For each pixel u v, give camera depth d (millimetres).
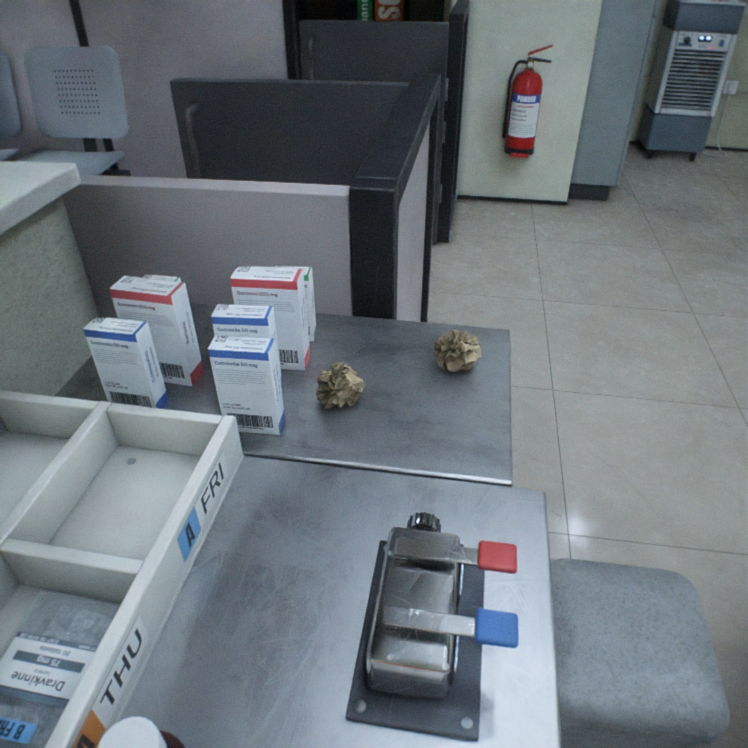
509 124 2965
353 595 475
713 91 3640
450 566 435
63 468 518
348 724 396
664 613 888
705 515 1563
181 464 583
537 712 401
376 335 777
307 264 830
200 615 461
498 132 3119
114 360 618
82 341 905
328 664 430
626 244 2888
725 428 1833
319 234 800
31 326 790
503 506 546
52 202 805
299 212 785
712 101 3671
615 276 2626
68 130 2708
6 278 736
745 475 1675
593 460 1731
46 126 2704
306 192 771
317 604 468
